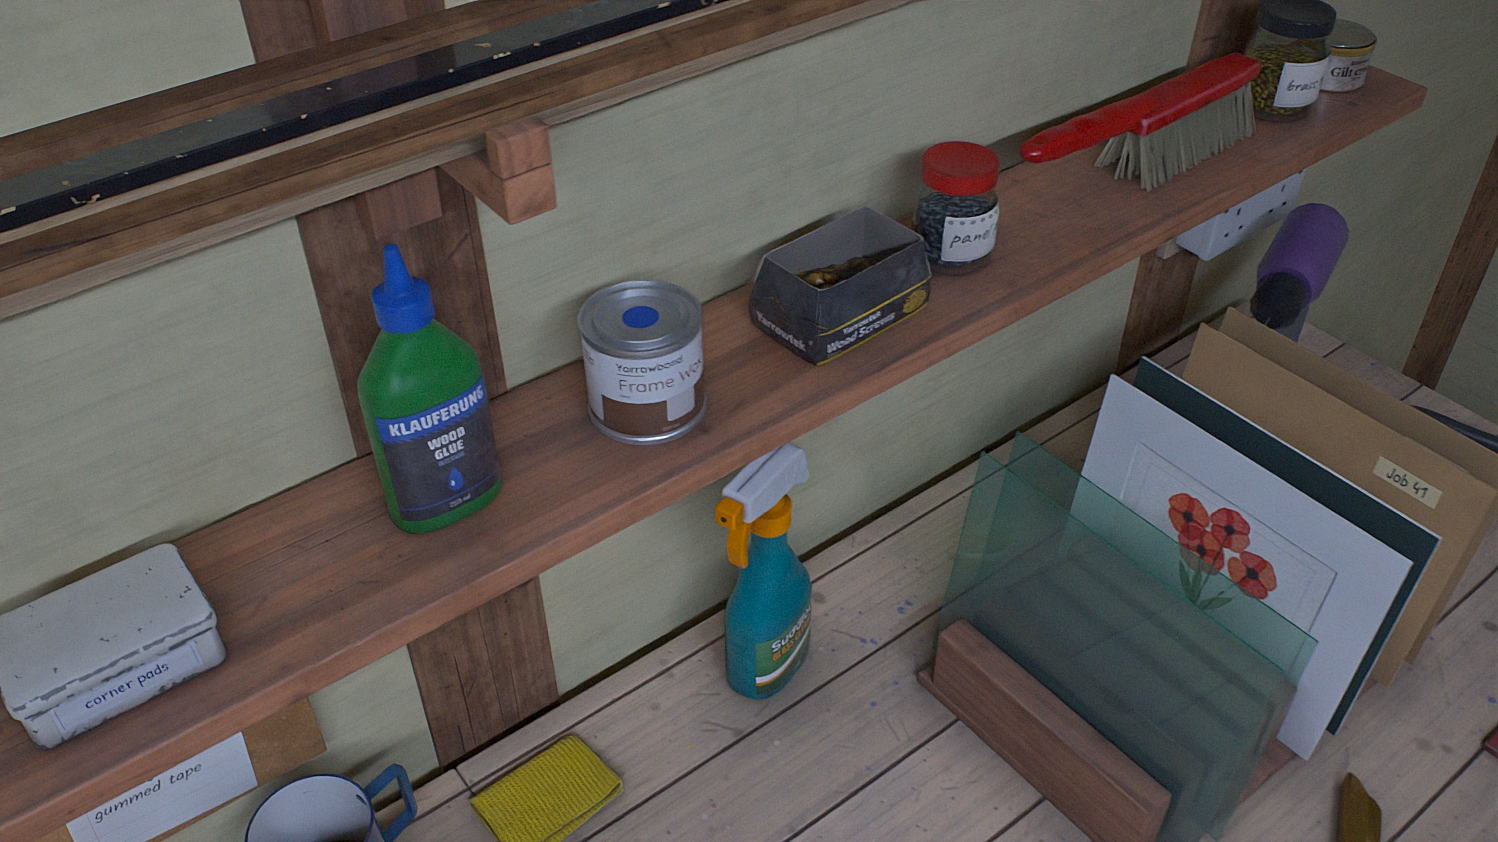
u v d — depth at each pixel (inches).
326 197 20.26
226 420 28.50
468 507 28.58
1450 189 67.91
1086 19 40.46
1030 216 38.42
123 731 24.51
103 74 23.12
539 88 21.61
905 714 39.50
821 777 37.81
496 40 23.09
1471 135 65.84
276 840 34.03
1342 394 39.21
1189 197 39.21
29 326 24.65
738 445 30.71
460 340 26.76
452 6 26.74
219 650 25.49
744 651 38.41
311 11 24.60
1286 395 39.18
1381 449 37.21
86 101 23.18
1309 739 37.18
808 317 32.30
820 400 31.93
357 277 28.34
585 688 42.30
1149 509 39.35
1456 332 80.47
